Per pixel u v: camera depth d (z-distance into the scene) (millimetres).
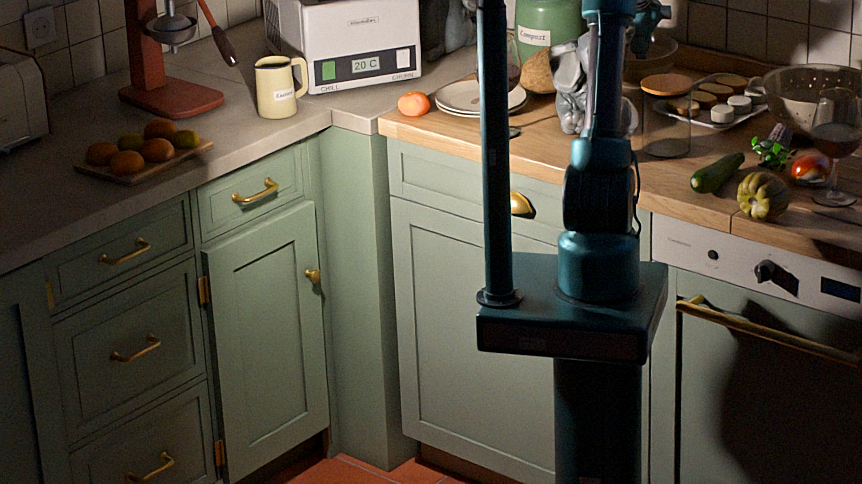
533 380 4287
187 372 4277
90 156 4071
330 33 4366
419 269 4403
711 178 3787
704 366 3951
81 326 4006
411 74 4473
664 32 4499
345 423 4714
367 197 4384
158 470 4226
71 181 4045
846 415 3759
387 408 4604
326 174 4447
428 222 4319
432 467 4687
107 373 4090
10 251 3749
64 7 4472
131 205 3962
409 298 4447
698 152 4019
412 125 4221
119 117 4366
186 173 4061
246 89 4493
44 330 3894
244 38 4817
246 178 4271
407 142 4275
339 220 4472
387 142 4316
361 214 4416
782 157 3885
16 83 4147
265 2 4648
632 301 3656
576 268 3636
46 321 3892
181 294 4202
